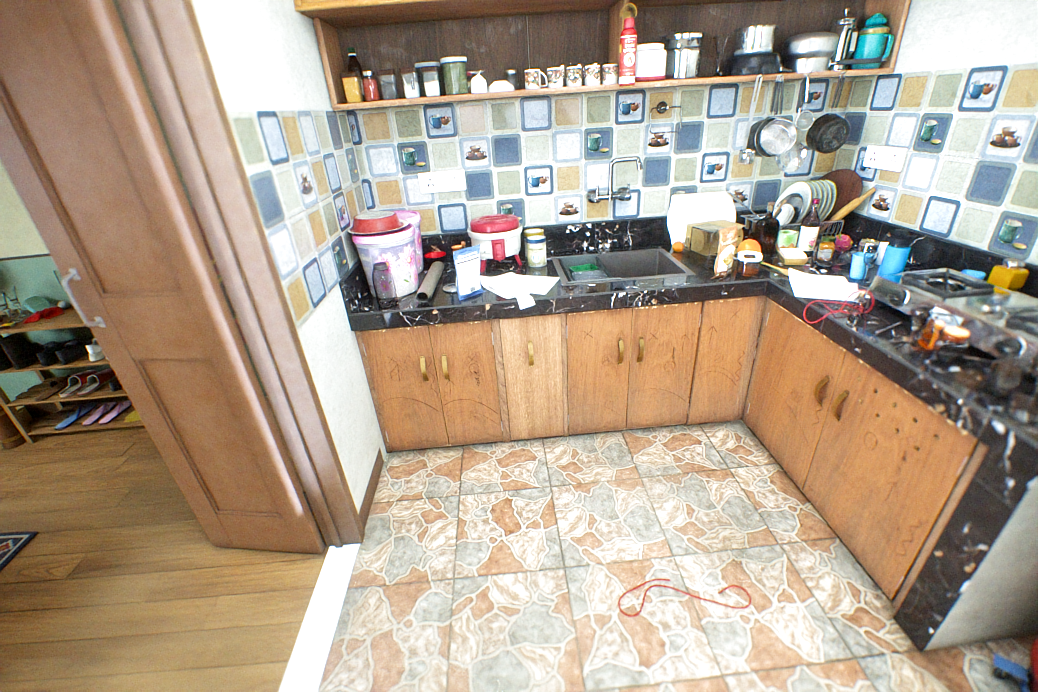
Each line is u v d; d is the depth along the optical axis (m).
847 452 1.547
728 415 2.251
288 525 1.662
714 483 1.920
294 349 1.355
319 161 1.676
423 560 1.680
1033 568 1.127
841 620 1.381
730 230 1.876
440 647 1.397
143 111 1.010
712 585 1.517
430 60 2.011
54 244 1.201
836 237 2.093
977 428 1.068
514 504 1.893
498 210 2.339
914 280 1.497
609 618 1.443
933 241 1.807
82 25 0.936
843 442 1.563
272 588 1.613
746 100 2.169
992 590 1.160
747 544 1.646
